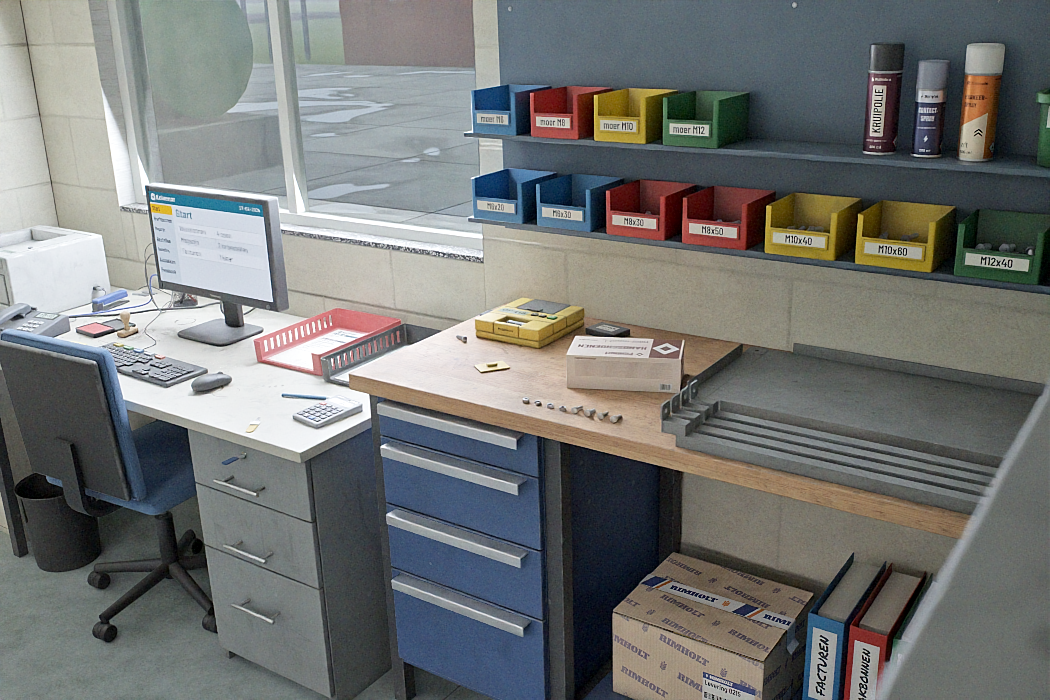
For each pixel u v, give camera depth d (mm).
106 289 3693
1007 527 213
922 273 2047
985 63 1916
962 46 2034
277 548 2586
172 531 3127
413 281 3046
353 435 2520
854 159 2058
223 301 3238
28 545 3524
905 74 2109
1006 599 189
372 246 3098
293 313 3381
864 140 2091
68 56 3665
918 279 2226
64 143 3826
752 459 1880
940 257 2074
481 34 2671
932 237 2011
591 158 2577
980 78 1928
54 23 3657
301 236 3258
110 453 2699
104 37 3589
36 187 3900
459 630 2463
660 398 2190
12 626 3071
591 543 2430
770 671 2226
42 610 3148
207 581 3276
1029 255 1921
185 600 3177
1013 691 165
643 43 2412
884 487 1752
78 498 2821
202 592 3046
